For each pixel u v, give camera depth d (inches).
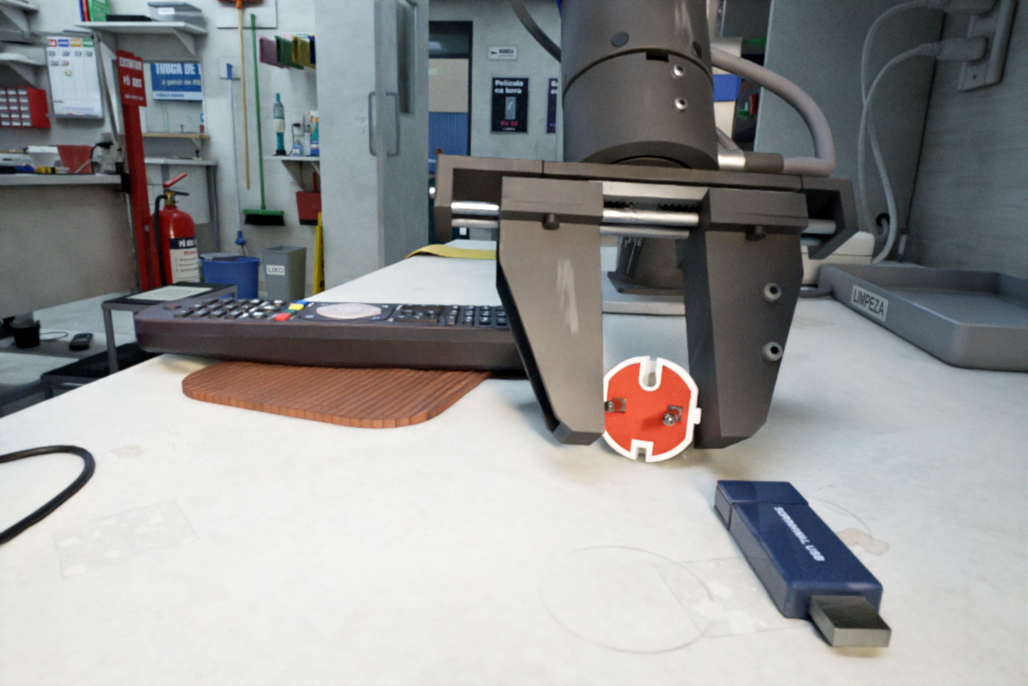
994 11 26.78
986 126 27.48
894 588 6.40
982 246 27.15
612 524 7.39
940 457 9.52
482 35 297.43
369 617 5.73
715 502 7.74
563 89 10.02
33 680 4.92
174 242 89.78
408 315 12.80
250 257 168.83
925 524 7.62
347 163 152.92
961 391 12.62
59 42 172.55
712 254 8.91
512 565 6.56
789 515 6.95
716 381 8.37
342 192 154.75
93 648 5.26
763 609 6.02
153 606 5.78
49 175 77.66
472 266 26.86
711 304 8.68
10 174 75.85
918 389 12.65
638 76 8.97
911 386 12.83
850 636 5.38
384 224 137.11
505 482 8.31
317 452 8.99
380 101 130.94
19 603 5.76
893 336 16.99
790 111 33.75
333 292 20.37
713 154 9.07
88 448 8.88
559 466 8.81
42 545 6.63
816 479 8.68
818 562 6.11
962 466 9.24
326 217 156.82
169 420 9.92
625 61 9.10
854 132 33.53
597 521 7.45
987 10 26.98
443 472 8.52
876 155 29.51
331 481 8.18
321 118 151.34
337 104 150.01
